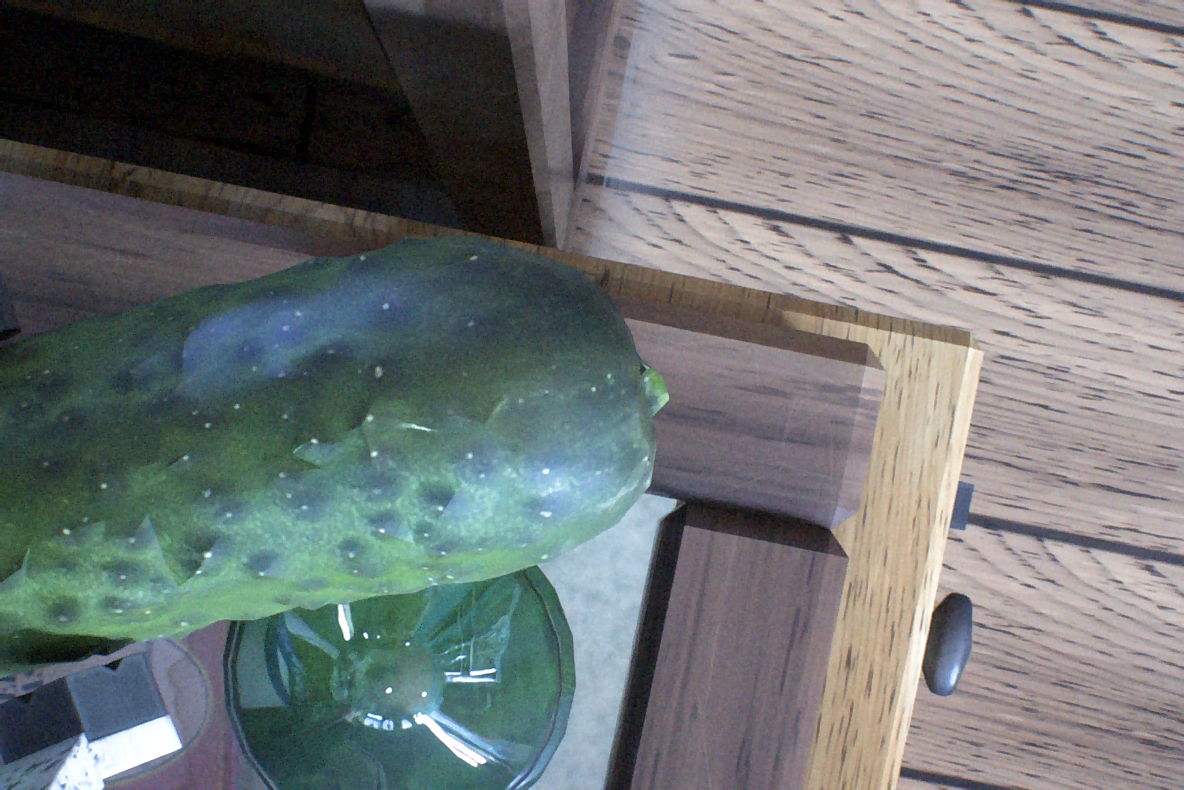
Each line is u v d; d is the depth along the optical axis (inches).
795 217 57.56
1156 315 57.50
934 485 32.18
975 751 57.18
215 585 14.86
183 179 32.43
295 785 30.19
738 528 23.18
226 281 23.18
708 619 23.09
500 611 30.26
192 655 29.75
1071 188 57.59
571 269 15.17
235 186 32.47
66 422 14.74
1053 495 57.37
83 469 14.66
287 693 30.22
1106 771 57.17
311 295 14.80
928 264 57.53
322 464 14.44
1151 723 57.21
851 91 57.65
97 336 15.19
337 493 14.47
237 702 29.90
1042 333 57.48
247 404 14.51
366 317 14.60
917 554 32.15
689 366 23.16
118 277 23.18
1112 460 57.39
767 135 57.62
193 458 14.52
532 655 30.24
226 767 29.70
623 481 14.88
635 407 14.77
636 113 57.63
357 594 15.25
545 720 30.22
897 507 32.17
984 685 57.23
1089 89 57.66
